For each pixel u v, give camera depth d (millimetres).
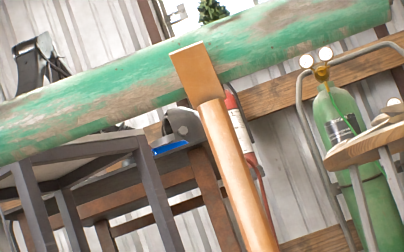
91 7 4531
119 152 2179
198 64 1284
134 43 4479
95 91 1311
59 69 2421
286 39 1289
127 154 2241
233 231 2557
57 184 2403
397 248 3494
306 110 4334
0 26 4603
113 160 2271
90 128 1335
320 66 3573
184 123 3318
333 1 1278
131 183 2838
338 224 4015
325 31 1289
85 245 2390
